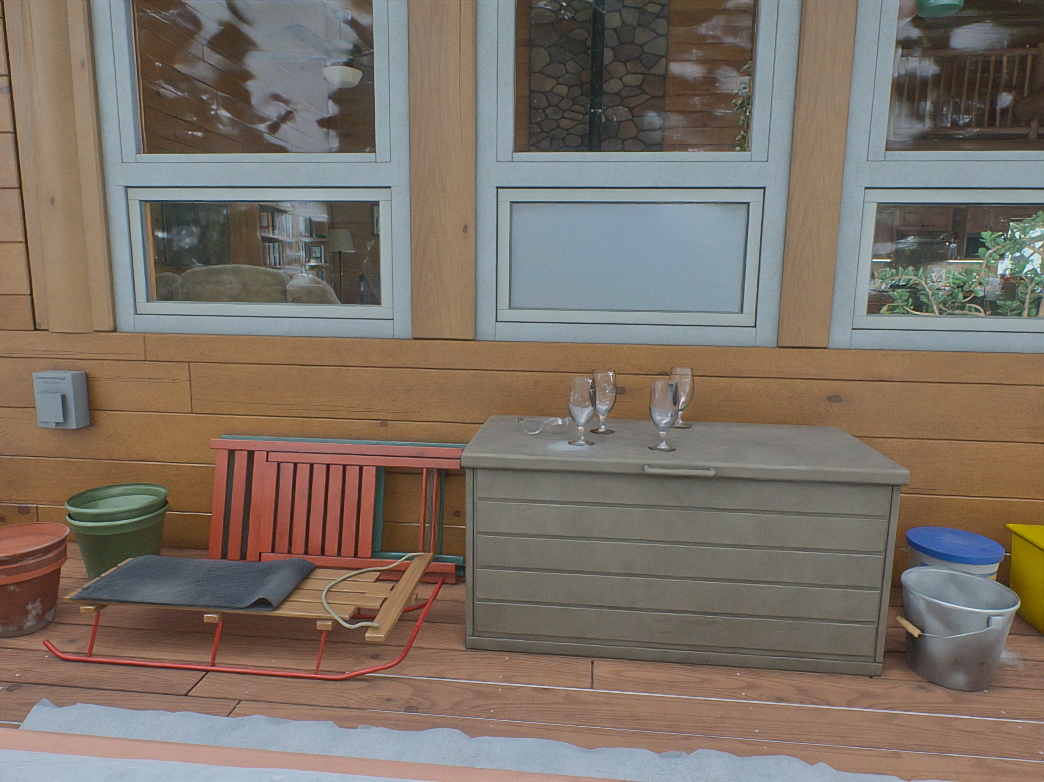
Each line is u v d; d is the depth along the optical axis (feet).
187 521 8.425
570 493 5.907
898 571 7.644
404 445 7.894
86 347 8.187
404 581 6.268
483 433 6.632
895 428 7.397
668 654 6.066
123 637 6.380
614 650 6.111
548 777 0.467
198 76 18.960
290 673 5.772
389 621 5.538
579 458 5.807
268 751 0.492
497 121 7.430
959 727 5.255
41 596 6.416
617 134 26.955
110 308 8.135
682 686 5.736
